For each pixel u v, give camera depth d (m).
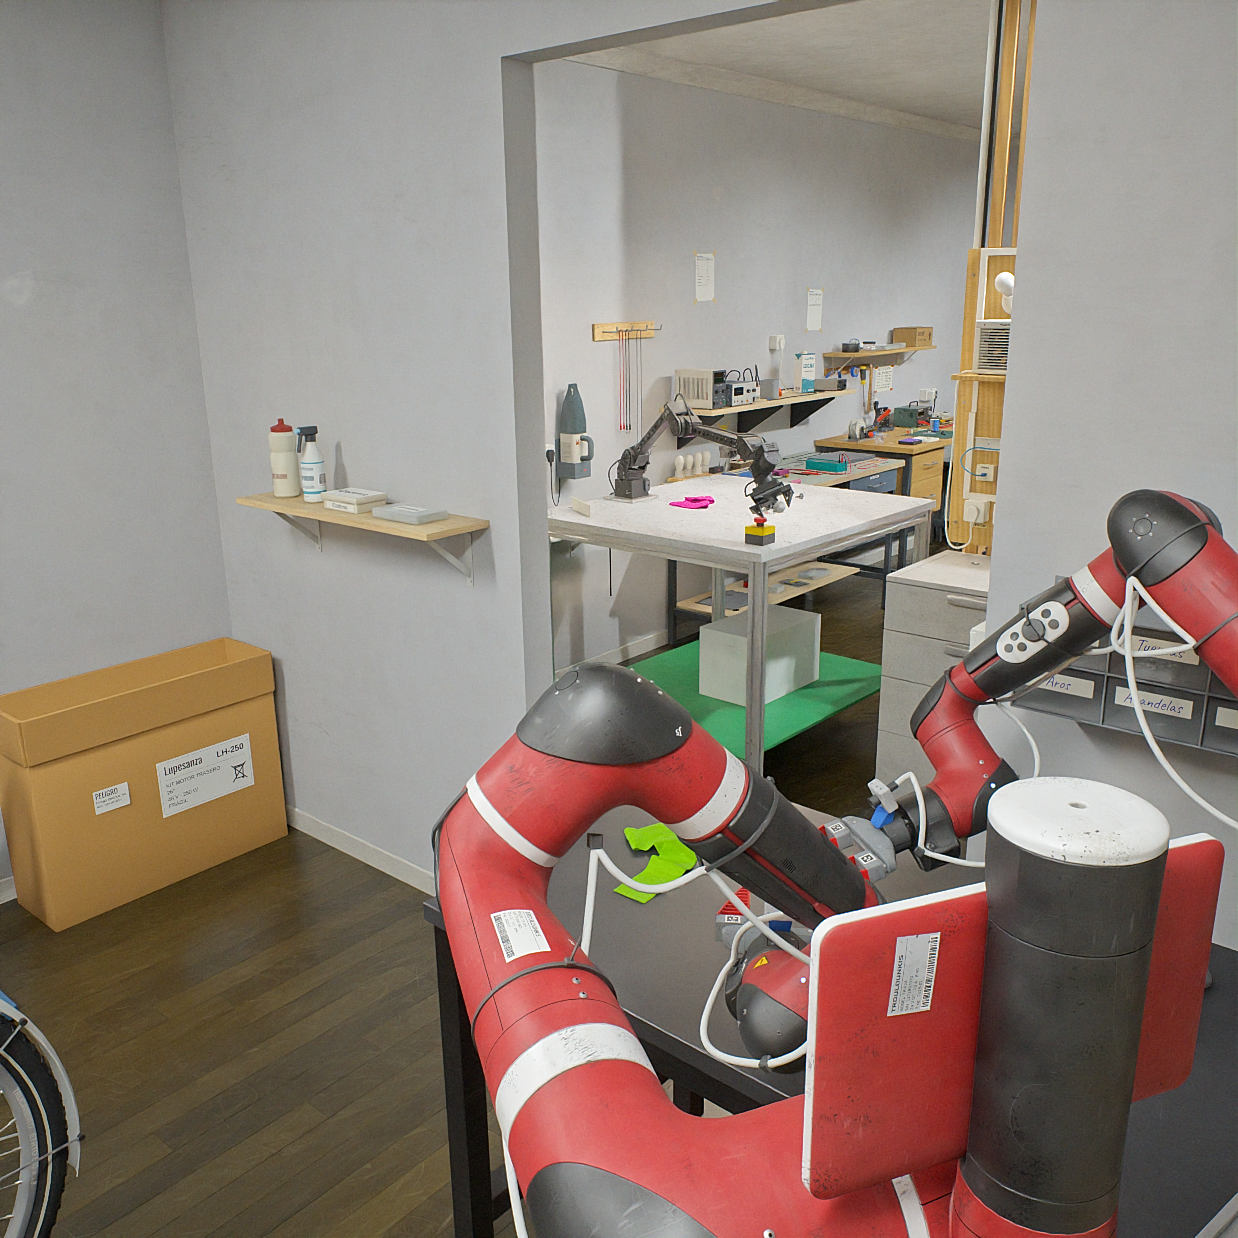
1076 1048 0.536
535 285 2.576
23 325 3.016
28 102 2.932
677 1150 0.637
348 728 3.342
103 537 3.283
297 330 3.065
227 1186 2.195
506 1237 2.068
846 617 5.897
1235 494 1.660
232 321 3.259
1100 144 1.673
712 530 3.667
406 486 2.911
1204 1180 1.155
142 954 2.973
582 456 4.634
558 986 0.764
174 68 3.164
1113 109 1.651
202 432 3.462
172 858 3.312
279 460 3.034
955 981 0.565
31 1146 1.457
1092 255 1.714
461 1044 1.741
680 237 5.056
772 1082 1.307
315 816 3.580
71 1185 2.204
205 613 3.577
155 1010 2.739
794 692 4.147
